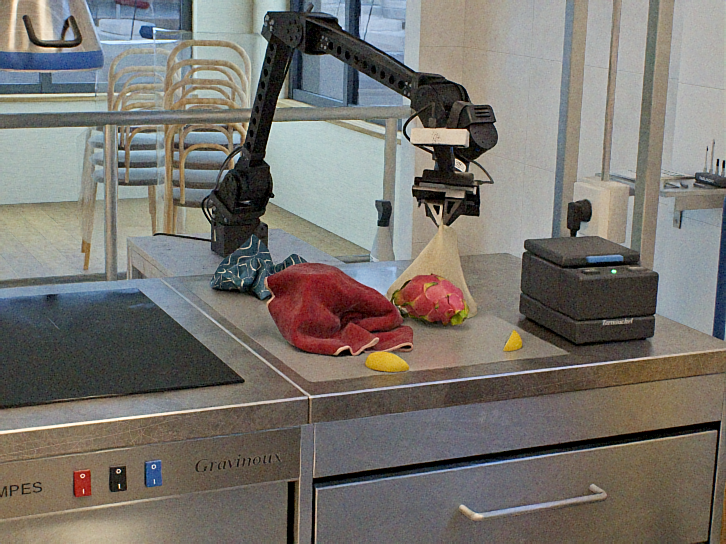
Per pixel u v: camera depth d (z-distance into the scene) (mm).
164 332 2035
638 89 3336
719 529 2139
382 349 1984
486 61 4001
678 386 2040
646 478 2054
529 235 3848
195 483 1741
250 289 2299
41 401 1713
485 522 1947
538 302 2144
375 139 6739
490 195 4034
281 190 7969
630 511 2055
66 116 3700
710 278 3048
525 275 2177
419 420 1862
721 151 2984
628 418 2014
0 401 1707
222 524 1799
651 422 2034
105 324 2068
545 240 2172
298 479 1804
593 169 3536
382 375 1875
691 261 3105
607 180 2316
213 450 1742
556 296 2084
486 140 2194
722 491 2124
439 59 4097
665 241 3188
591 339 2046
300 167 7672
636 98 3346
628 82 3371
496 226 4015
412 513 1891
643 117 2185
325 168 7343
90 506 1688
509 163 3921
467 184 2188
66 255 6587
